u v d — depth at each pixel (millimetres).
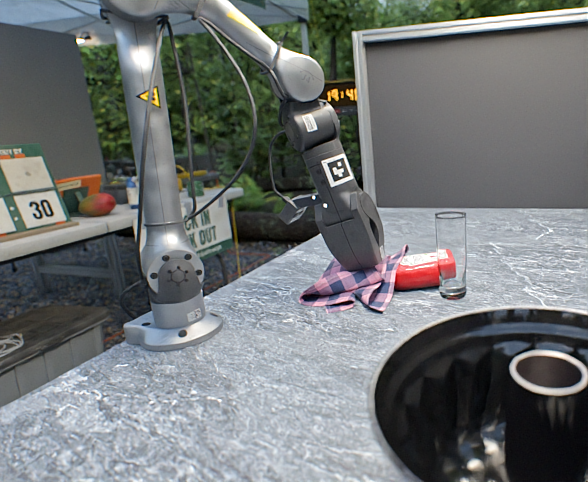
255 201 5463
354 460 378
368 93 1413
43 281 3117
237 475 367
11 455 402
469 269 843
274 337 606
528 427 286
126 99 545
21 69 2336
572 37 1229
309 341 590
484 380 403
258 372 521
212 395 480
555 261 866
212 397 476
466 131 1363
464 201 1416
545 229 1112
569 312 409
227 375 517
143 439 415
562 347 403
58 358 1814
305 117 665
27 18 3806
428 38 1327
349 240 705
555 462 282
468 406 391
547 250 939
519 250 948
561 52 1245
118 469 380
